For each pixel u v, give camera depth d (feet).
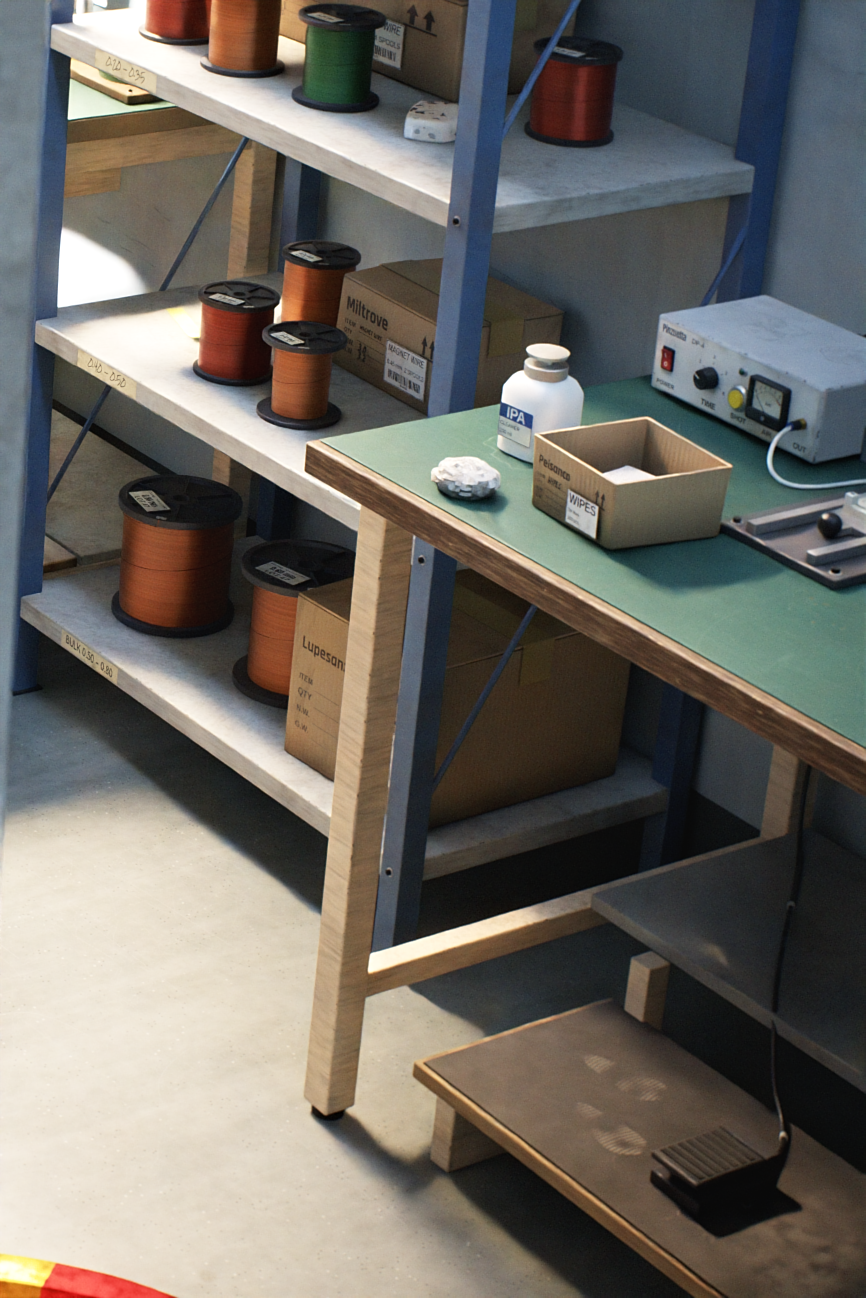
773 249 11.903
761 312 10.842
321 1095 11.139
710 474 9.630
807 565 9.498
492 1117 10.628
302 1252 10.475
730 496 10.053
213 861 12.857
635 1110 10.685
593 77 11.698
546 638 12.180
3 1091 11.268
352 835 10.739
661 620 9.166
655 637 9.068
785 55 11.543
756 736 12.395
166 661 13.461
